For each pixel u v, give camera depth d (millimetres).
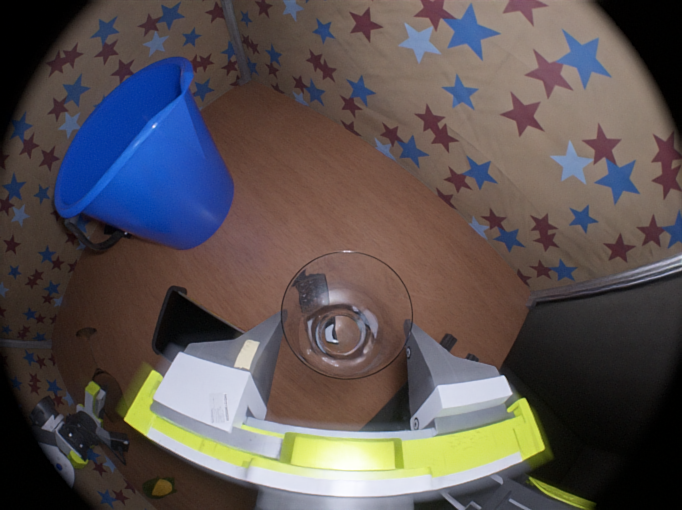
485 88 189
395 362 349
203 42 300
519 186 261
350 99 372
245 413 70
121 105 192
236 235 386
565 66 86
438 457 56
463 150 298
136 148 133
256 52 382
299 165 428
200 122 237
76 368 258
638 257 115
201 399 62
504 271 400
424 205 422
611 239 156
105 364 287
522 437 52
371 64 272
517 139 210
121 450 145
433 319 370
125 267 352
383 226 406
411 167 421
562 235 242
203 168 270
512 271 401
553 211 234
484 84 186
